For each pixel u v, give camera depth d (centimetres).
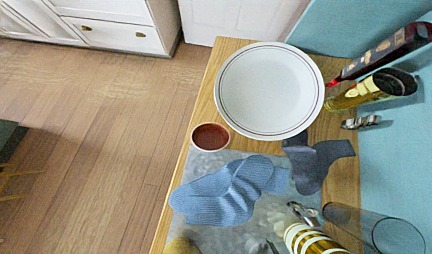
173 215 29.8
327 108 36.6
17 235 102.6
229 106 35.0
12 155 118.6
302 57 38.6
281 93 37.2
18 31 131.8
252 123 34.1
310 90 36.4
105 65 144.6
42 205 108.2
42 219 105.6
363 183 31.1
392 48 23.9
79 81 139.1
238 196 28.4
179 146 121.7
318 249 21.8
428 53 26.1
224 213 29.3
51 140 122.4
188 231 29.0
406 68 28.7
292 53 39.2
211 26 128.0
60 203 108.7
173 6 122.3
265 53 39.8
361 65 28.8
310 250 22.4
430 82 24.9
